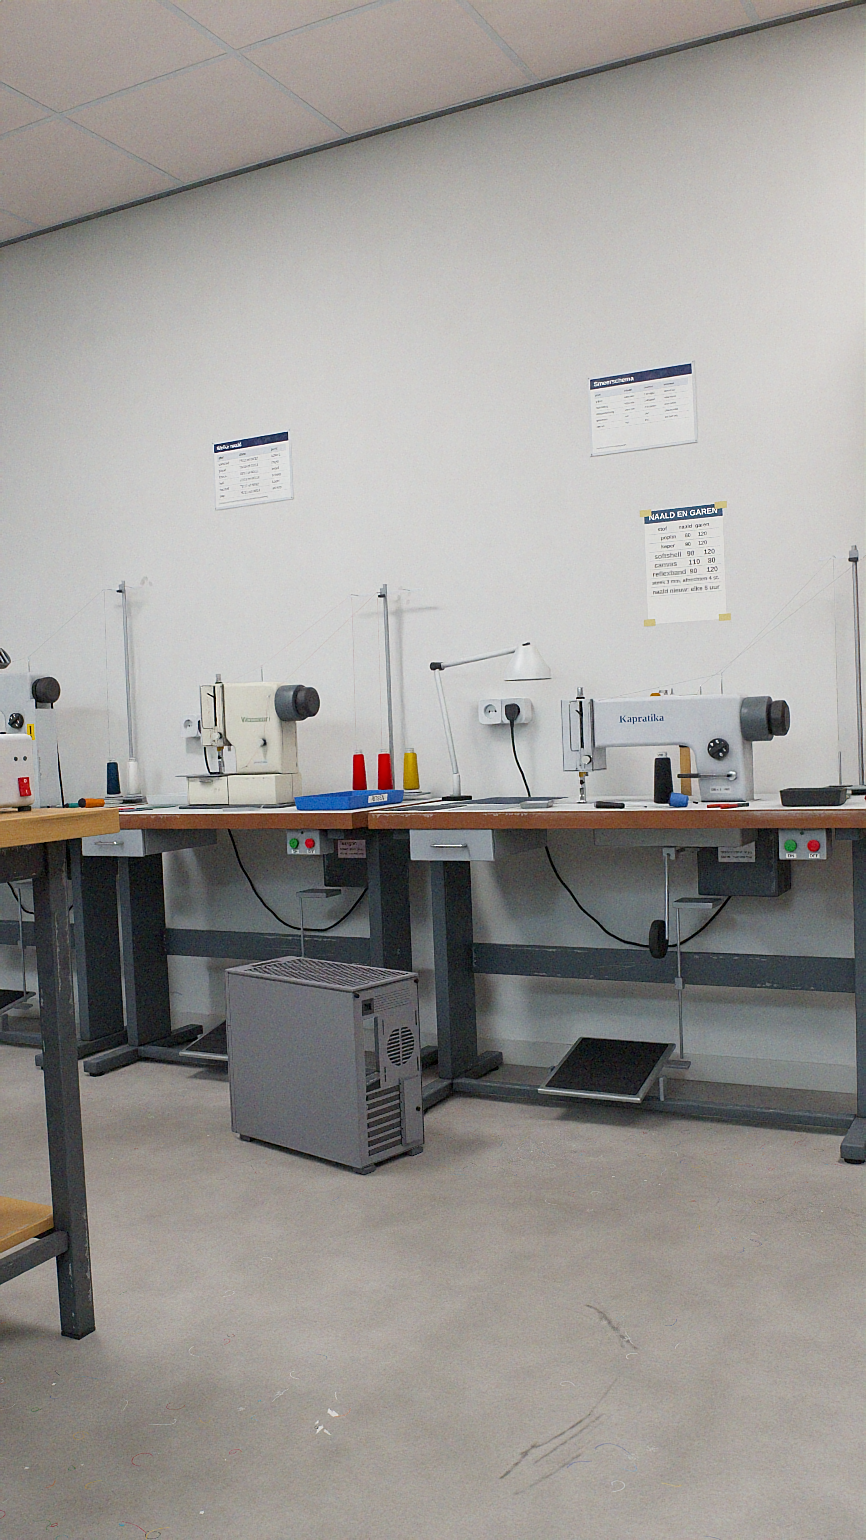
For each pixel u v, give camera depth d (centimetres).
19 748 201.9
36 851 196.4
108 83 328.5
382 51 319.5
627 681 340.4
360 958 358.1
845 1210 241.7
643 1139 290.0
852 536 311.7
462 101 347.9
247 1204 259.0
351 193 371.3
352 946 359.1
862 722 313.0
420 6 299.3
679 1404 174.6
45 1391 184.4
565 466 345.2
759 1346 190.0
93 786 428.3
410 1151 285.3
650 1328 197.8
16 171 377.4
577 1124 303.3
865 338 307.6
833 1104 309.2
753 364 320.5
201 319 398.3
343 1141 276.1
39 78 323.7
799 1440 163.8
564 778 350.1
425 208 360.5
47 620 434.2
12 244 433.8
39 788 388.9
